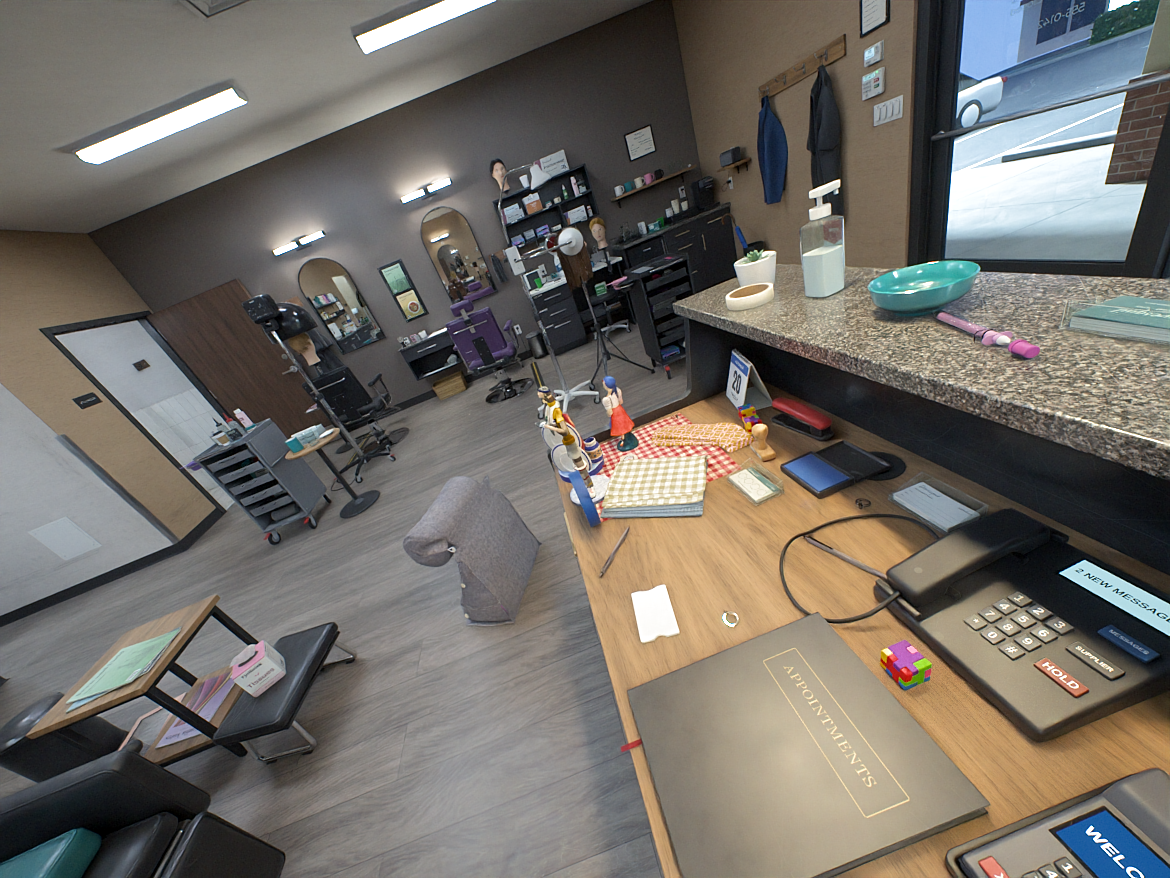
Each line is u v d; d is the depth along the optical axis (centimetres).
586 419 313.9
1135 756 35.8
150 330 441.6
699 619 60.9
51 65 205.5
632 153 458.6
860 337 57.2
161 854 97.7
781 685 48.1
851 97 273.2
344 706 163.9
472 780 123.9
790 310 75.0
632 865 96.0
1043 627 42.3
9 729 164.3
